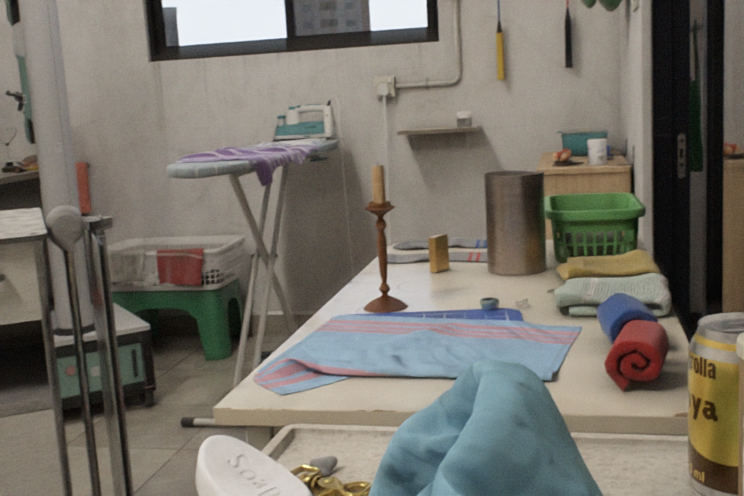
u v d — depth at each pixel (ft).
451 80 12.371
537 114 12.265
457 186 12.665
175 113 13.344
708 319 1.901
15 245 4.715
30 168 12.617
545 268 4.571
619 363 2.754
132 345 10.500
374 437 2.349
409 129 12.381
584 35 11.960
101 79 13.493
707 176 5.292
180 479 8.604
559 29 12.012
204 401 10.797
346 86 12.742
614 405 2.638
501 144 12.436
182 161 9.502
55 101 9.935
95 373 10.317
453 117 12.507
